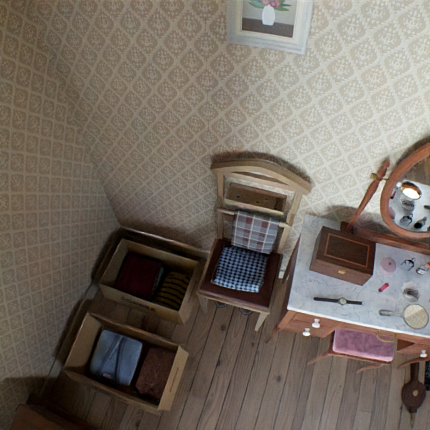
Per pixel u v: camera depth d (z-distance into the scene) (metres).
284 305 1.409
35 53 0.999
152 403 1.528
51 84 1.145
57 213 1.415
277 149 1.164
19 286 1.219
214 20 0.823
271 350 1.722
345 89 0.874
